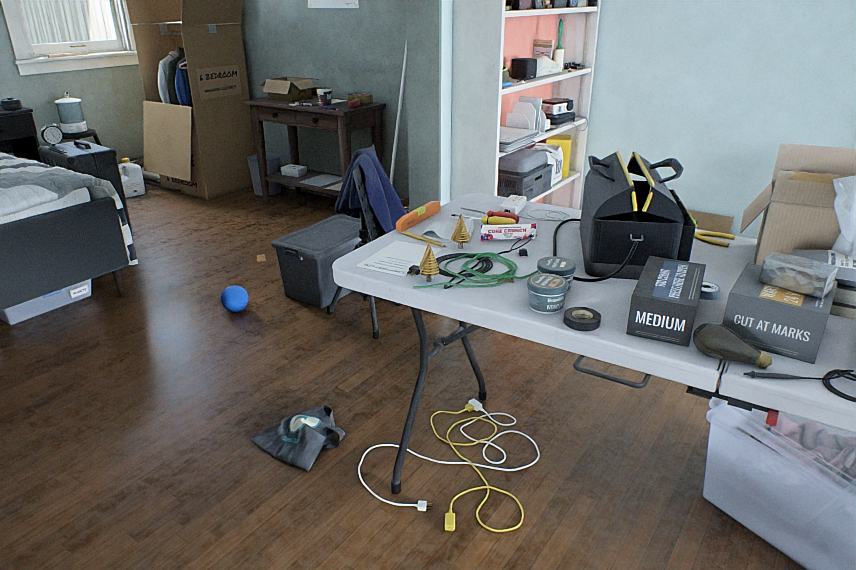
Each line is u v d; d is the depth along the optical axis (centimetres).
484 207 195.3
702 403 225.4
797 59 268.9
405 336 271.4
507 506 180.9
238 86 453.3
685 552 165.5
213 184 455.8
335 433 211.7
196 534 172.5
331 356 256.9
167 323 284.1
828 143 273.1
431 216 187.2
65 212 274.9
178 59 440.4
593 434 210.1
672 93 302.3
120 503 183.3
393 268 152.2
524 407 224.1
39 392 235.3
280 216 420.5
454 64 251.8
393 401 228.1
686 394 230.5
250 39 452.3
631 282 143.8
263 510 180.3
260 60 453.9
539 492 185.9
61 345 266.9
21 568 162.7
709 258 156.4
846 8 253.5
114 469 196.5
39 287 273.2
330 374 244.7
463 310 135.5
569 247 164.0
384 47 388.3
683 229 141.1
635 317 119.8
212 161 450.4
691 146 305.8
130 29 497.6
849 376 108.0
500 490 186.1
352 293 311.0
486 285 142.0
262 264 345.6
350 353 258.9
